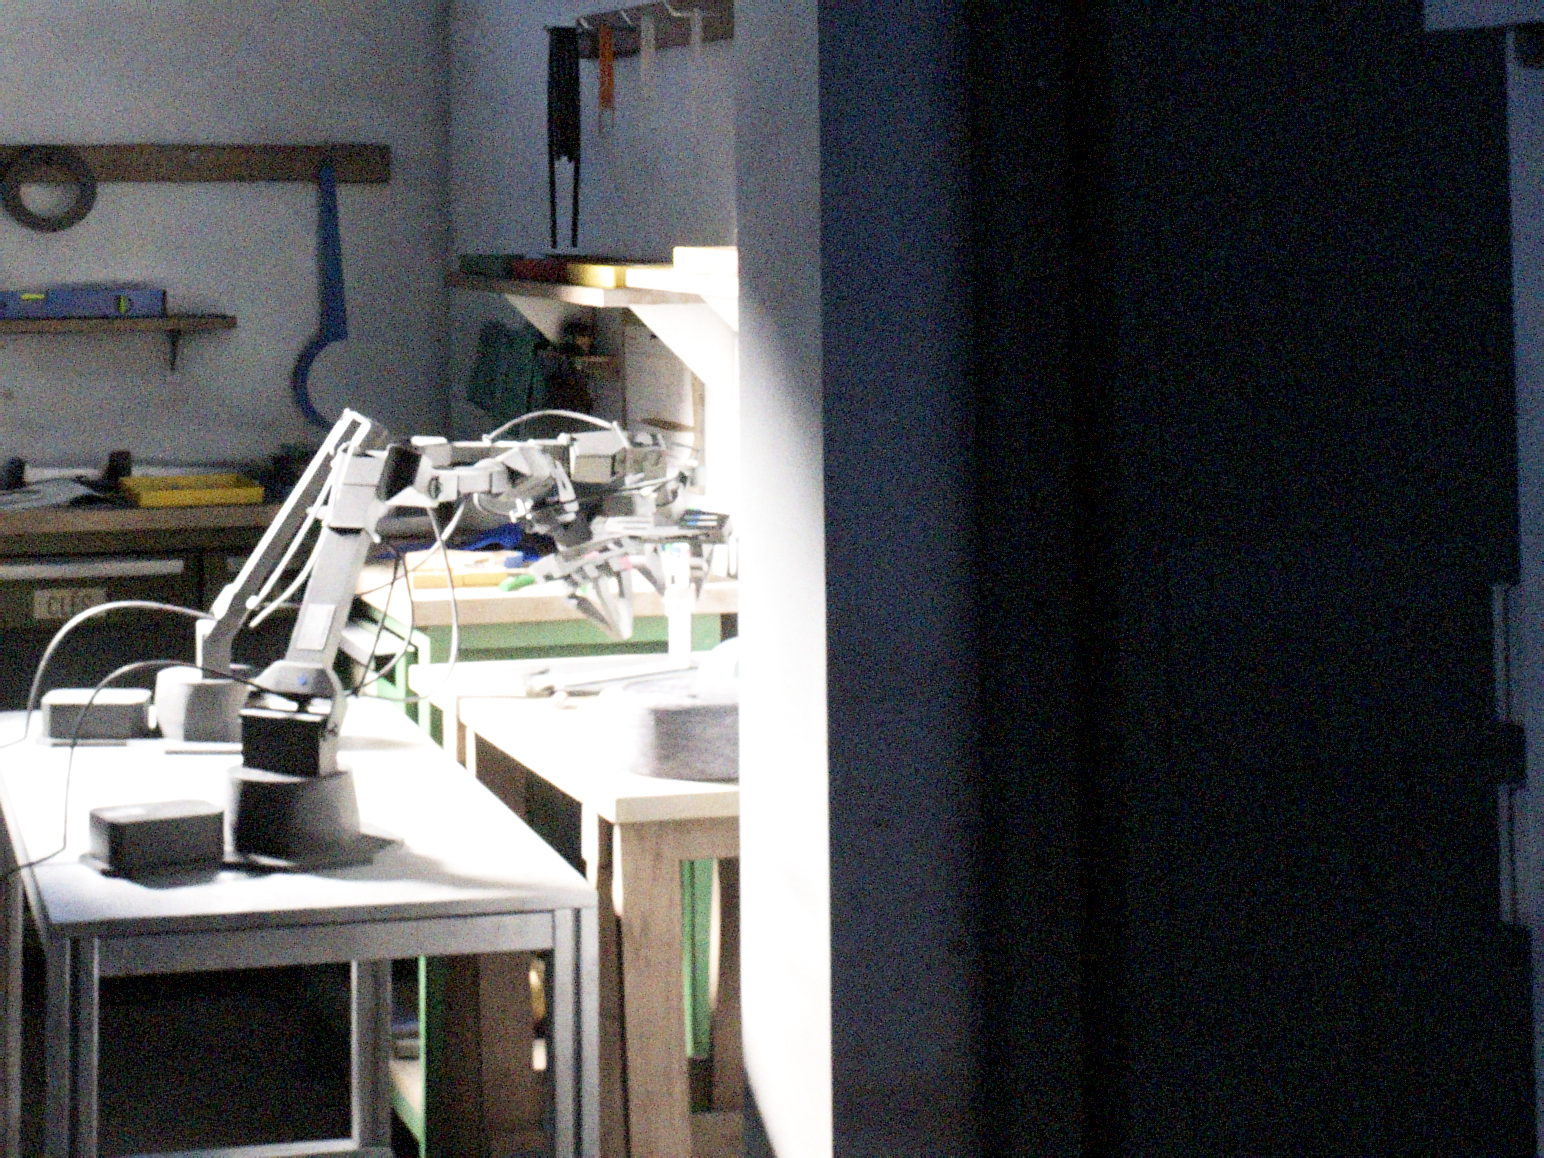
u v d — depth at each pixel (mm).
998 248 2414
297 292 5344
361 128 5397
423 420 5388
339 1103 4260
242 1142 4088
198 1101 4272
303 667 2910
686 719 2941
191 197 5306
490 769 3481
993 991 2397
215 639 3417
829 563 2408
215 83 5332
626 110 4423
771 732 2515
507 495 3285
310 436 5332
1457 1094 2441
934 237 2453
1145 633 2386
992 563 2412
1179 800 2385
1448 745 2461
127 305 5262
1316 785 2423
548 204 4809
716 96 4043
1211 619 2404
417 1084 3795
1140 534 2391
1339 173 2469
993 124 2424
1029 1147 2366
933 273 2450
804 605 2447
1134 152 2413
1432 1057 2437
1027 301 2433
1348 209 2470
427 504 3070
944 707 2425
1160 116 2424
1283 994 2401
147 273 5275
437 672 3601
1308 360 2449
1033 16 2452
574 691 3440
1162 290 2413
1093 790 2509
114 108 5281
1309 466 2442
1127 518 2388
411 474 3030
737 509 3937
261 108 5351
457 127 5374
